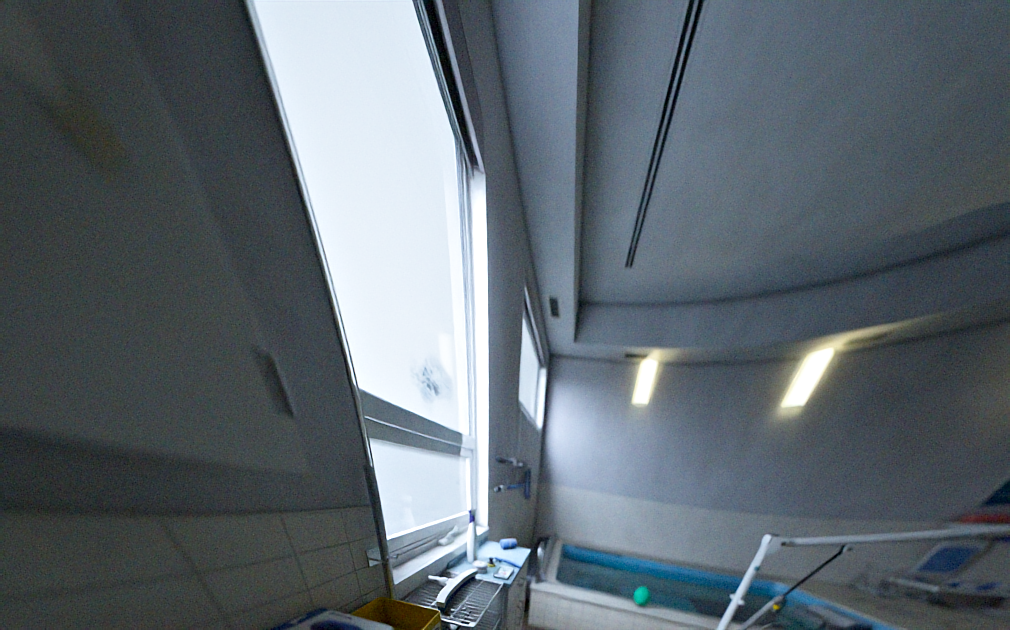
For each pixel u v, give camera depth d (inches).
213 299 15.29
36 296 12.14
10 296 11.86
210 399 15.18
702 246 102.68
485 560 64.49
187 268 14.67
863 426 147.88
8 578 15.94
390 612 34.01
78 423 12.64
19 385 11.93
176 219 14.51
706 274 113.28
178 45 20.01
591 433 165.39
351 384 29.09
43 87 12.54
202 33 20.87
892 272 120.52
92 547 17.21
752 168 84.26
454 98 47.78
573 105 60.64
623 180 85.80
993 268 119.99
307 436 25.53
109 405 13.07
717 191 88.13
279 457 17.81
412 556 49.23
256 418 16.71
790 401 144.84
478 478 75.63
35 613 16.47
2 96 12.06
